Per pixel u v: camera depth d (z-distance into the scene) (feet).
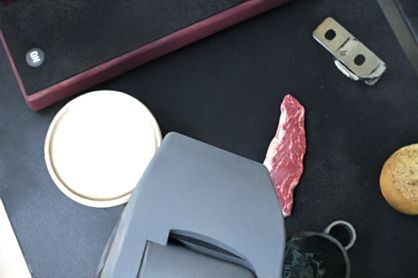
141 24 2.800
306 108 2.929
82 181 2.466
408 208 2.767
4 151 2.927
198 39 2.922
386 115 2.915
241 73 2.964
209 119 2.931
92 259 2.835
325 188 2.865
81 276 2.824
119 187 2.459
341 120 2.916
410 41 1.145
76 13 2.816
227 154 1.481
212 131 2.921
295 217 2.846
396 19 1.162
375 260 2.806
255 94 2.945
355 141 2.898
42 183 2.898
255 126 2.920
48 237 2.856
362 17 2.997
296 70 2.960
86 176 2.469
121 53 2.781
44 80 2.768
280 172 2.847
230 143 2.910
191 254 1.291
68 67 2.775
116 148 2.485
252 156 2.897
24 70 2.778
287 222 2.844
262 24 3.002
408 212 2.782
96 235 2.853
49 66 2.778
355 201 2.852
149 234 1.279
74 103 2.509
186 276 1.241
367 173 2.872
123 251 1.250
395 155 2.814
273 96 2.942
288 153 2.860
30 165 2.914
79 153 2.485
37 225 2.866
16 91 2.975
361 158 2.884
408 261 2.801
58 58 2.783
